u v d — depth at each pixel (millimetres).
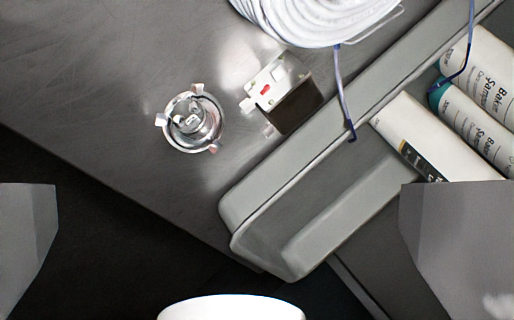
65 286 2248
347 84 538
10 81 308
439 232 109
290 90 427
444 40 512
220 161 497
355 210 724
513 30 589
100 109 364
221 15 371
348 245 2160
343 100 450
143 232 2320
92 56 330
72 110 350
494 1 499
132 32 336
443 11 523
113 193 2011
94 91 350
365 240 2147
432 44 514
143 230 2309
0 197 101
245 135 492
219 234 597
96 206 2004
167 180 467
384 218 2153
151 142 419
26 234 110
